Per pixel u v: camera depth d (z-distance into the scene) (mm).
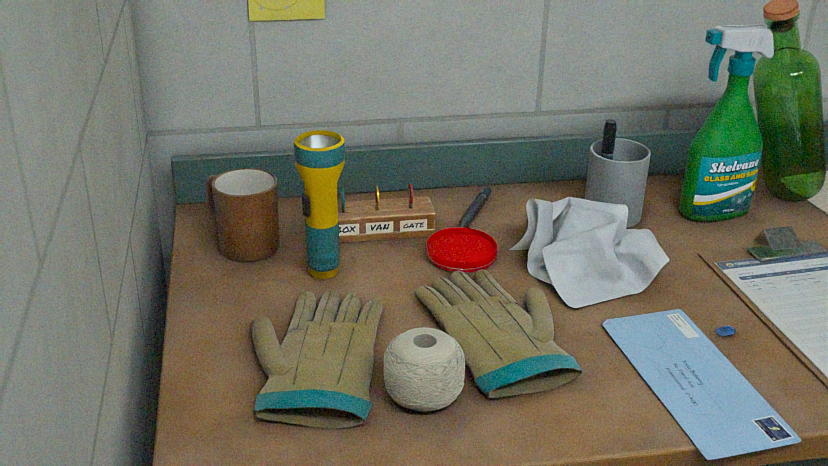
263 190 1263
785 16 1229
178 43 1294
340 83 1359
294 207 1369
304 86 1352
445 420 975
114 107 1046
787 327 1116
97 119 927
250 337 1095
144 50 1292
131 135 1174
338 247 1197
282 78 1342
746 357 1074
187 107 1340
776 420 976
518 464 921
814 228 1336
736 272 1221
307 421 966
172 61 1305
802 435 963
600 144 1340
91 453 781
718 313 1150
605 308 1156
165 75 1313
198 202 1374
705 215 1336
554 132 1451
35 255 636
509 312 1097
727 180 1315
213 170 1354
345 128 1393
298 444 941
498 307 1111
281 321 1123
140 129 1271
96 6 968
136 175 1196
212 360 1056
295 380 987
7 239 569
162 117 1341
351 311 1102
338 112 1379
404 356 956
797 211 1379
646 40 1402
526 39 1372
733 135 1290
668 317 1134
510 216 1354
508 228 1324
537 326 1078
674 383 1026
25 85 641
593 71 1413
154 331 1272
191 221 1329
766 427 966
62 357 697
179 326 1111
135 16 1268
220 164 1351
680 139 1452
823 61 1466
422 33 1343
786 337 1102
